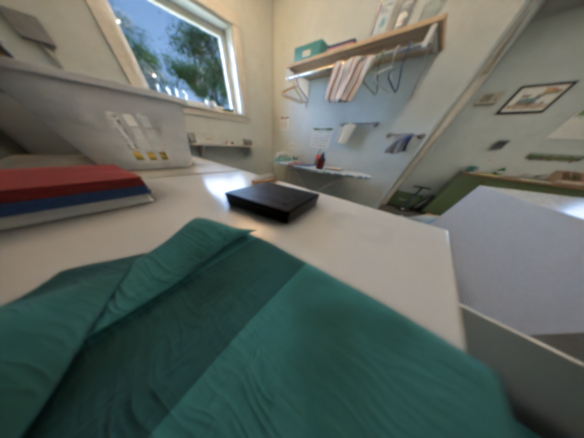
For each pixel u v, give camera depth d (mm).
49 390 58
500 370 237
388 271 151
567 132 1439
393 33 695
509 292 569
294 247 175
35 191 168
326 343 90
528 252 568
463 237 860
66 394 66
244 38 1154
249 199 235
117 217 208
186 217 221
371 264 158
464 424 66
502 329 208
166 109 420
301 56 1015
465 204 951
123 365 75
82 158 576
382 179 1304
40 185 172
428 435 63
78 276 115
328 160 1549
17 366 61
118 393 67
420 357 86
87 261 136
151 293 100
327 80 1182
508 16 635
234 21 1054
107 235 171
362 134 1222
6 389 56
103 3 726
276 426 62
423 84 880
